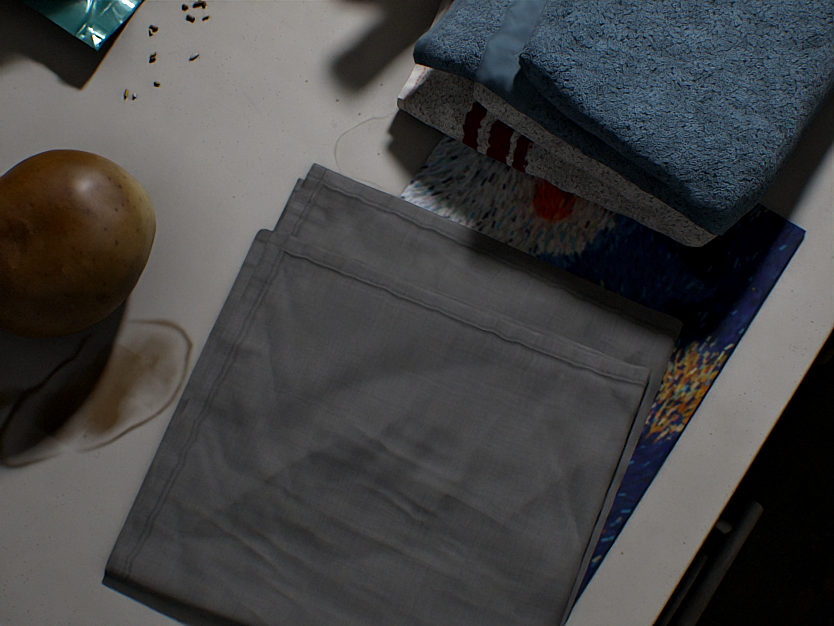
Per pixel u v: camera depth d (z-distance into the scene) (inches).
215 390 30.94
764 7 31.51
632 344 31.46
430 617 29.63
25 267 29.23
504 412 30.85
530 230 32.31
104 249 29.34
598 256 32.16
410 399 30.89
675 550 30.33
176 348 31.41
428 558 29.98
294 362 31.07
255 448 30.60
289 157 32.83
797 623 64.21
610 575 30.14
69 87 33.23
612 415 30.78
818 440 66.75
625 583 30.10
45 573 29.89
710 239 31.89
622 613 29.91
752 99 30.82
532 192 32.59
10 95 33.13
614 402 30.88
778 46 31.22
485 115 32.48
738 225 32.46
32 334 29.90
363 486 30.36
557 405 30.93
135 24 33.75
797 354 31.69
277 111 33.16
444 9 33.85
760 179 30.55
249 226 32.30
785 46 31.21
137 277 30.18
